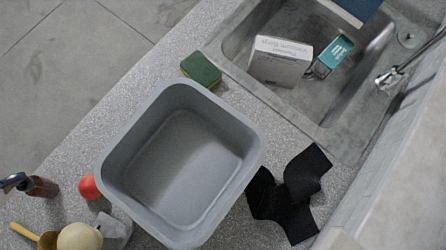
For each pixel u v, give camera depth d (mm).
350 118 794
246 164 694
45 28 1840
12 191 1530
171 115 761
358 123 791
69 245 459
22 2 1891
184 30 844
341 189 737
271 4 993
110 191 596
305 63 834
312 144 764
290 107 792
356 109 803
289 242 691
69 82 1740
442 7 945
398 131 684
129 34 1860
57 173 705
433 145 531
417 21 917
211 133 755
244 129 672
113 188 627
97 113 757
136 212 590
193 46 831
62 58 1784
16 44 1794
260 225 701
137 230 679
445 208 496
